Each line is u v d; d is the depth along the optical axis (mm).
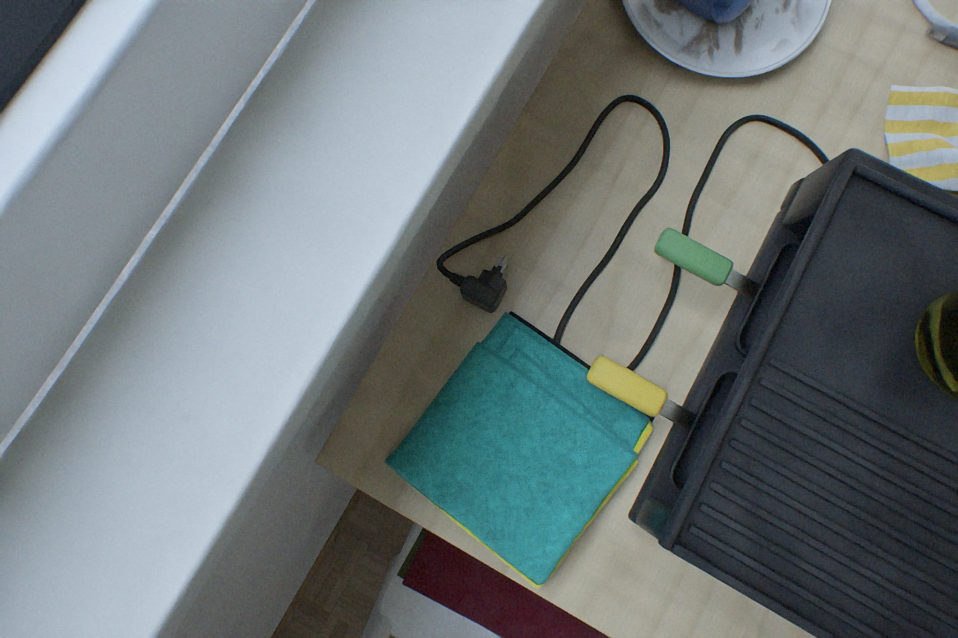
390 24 289
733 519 354
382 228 272
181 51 229
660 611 434
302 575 1009
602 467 432
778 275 442
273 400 259
